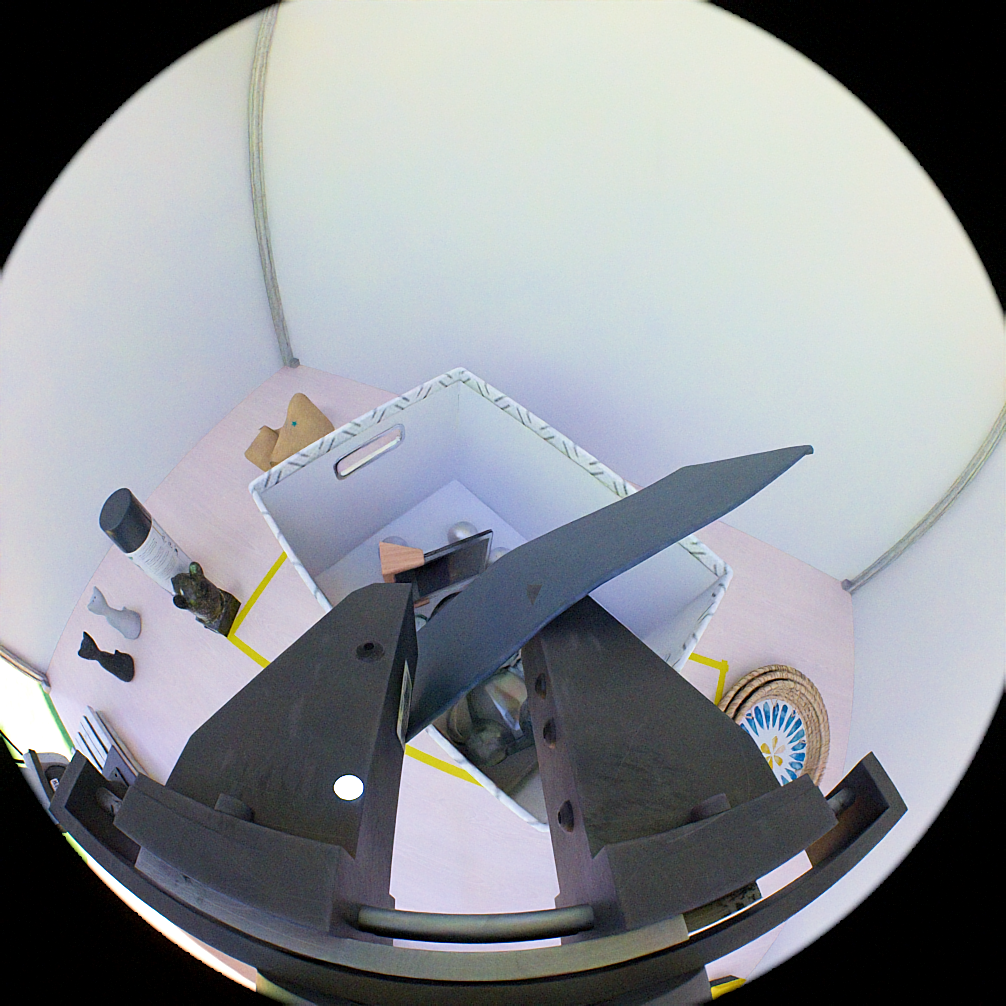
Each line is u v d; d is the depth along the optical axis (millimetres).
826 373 343
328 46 184
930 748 139
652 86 188
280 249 538
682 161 254
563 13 123
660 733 52
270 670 61
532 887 269
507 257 440
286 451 547
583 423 600
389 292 549
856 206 164
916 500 346
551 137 289
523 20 145
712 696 427
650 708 58
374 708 57
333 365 732
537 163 323
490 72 228
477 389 440
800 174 185
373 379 718
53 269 141
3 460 161
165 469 542
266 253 535
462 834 311
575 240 388
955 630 199
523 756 371
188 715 330
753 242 287
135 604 398
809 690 382
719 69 125
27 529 232
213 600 374
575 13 119
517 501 513
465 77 240
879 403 313
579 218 363
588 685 64
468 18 150
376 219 449
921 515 351
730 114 174
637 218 334
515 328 521
